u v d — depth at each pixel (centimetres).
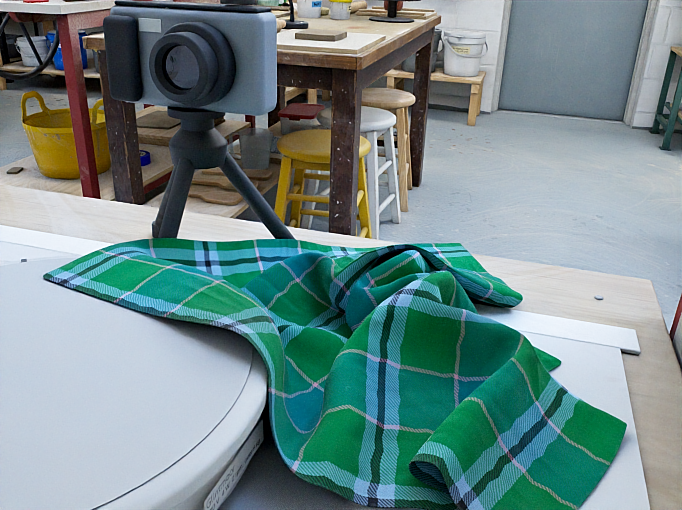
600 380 34.8
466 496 25.8
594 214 280.0
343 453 26.9
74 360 27.4
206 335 29.5
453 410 30.6
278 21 191.4
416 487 26.9
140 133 275.2
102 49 176.6
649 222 273.6
